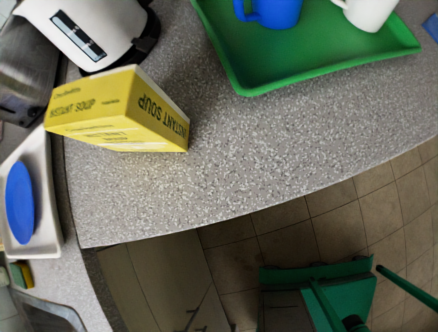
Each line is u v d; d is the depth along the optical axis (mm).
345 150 213
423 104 189
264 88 211
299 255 1014
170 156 254
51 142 312
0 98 208
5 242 306
